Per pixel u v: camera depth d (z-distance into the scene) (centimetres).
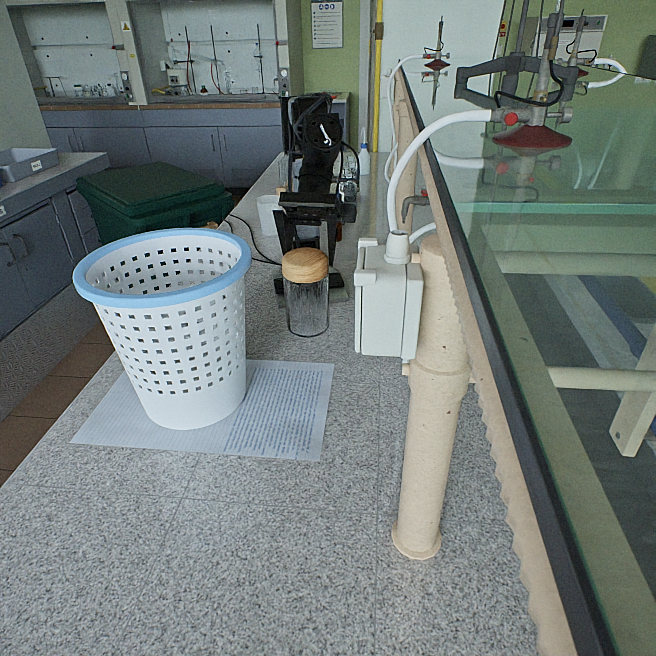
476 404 87.8
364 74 484.2
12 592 60.4
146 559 63.7
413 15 233.5
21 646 55.0
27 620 57.4
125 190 221.3
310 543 65.0
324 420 85.2
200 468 76.7
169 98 443.6
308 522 67.8
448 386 46.5
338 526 67.1
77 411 89.1
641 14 432.7
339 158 254.5
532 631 54.9
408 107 100.2
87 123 468.5
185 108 446.2
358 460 77.2
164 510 70.1
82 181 240.7
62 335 253.8
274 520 68.2
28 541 66.4
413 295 40.2
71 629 56.4
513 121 56.2
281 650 53.9
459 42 237.5
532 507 16.7
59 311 250.6
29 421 214.0
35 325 233.3
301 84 481.3
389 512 68.8
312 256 81.1
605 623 11.7
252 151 462.9
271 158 464.5
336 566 62.2
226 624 56.4
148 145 473.5
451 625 55.7
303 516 68.6
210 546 65.0
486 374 23.3
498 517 67.7
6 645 55.1
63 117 468.0
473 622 55.9
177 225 222.6
